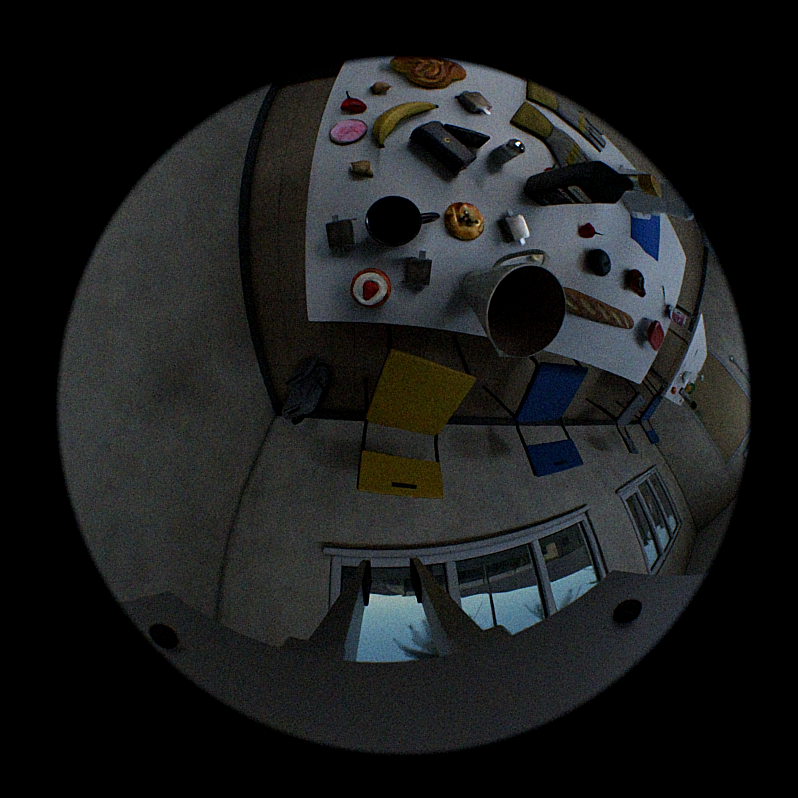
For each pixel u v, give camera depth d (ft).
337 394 4.699
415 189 0.755
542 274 0.651
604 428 6.007
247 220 1.869
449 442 4.702
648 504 2.940
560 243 0.902
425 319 1.352
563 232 0.835
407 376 2.711
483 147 0.491
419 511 3.355
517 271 0.767
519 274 0.798
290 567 2.227
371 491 2.516
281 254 2.526
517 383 4.814
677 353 3.792
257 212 1.854
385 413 3.137
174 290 1.102
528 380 4.765
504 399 5.161
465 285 1.087
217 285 1.875
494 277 0.682
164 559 0.734
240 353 2.897
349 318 1.307
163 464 1.202
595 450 4.955
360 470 2.653
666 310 0.954
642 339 1.360
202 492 1.856
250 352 3.224
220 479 2.342
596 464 4.478
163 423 1.265
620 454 4.883
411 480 2.833
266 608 1.570
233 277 2.180
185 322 1.460
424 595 0.209
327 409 4.990
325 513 3.075
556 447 3.118
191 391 1.776
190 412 1.769
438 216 0.724
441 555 2.821
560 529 3.104
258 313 3.169
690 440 2.961
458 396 3.002
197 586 1.048
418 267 1.031
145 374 0.948
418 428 3.417
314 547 2.584
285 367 4.074
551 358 4.317
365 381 4.374
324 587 2.121
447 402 3.068
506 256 0.884
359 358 4.119
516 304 1.004
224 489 2.405
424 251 0.997
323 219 0.836
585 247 0.867
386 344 3.956
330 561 2.492
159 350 1.116
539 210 0.762
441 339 3.949
